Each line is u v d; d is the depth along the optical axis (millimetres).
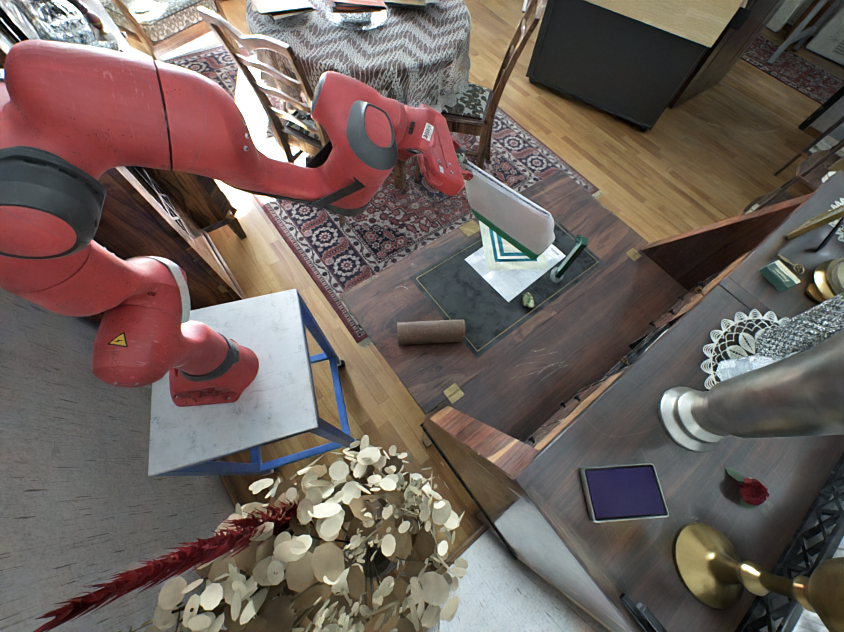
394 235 2120
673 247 1091
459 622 903
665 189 2519
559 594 702
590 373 972
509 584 887
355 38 1631
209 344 724
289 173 526
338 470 572
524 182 2421
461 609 960
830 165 1990
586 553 396
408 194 2280
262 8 1524
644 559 399
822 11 3471
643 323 1060
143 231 1084
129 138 333
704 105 3051
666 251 1117
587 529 407
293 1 1585
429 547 535
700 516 424
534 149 2588
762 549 413
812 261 630
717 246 985
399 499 635
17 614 566
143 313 572
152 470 798
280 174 513
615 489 419
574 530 406
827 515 420
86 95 303
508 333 1006
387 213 2193
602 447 451
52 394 905
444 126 684
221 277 1425
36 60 287
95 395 1050
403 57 1595
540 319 1036
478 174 685
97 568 733
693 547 396
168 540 963
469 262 1107
